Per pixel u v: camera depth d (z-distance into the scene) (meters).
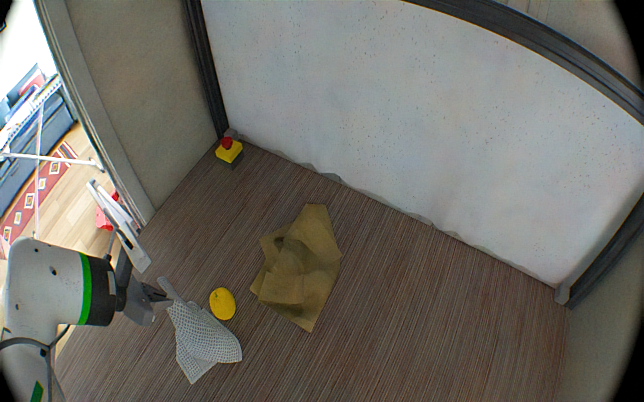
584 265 0.601
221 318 0.690
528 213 0.636
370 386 0.629
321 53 0.714
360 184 0.935
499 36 0.451
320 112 0.837
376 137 0.793
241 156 1.040
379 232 0.857
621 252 0.441
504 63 0.481
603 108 0.378
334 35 0.668
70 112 2.767
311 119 0.877
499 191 0.656
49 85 1.657
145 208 1.014
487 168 0.647
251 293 0.777
